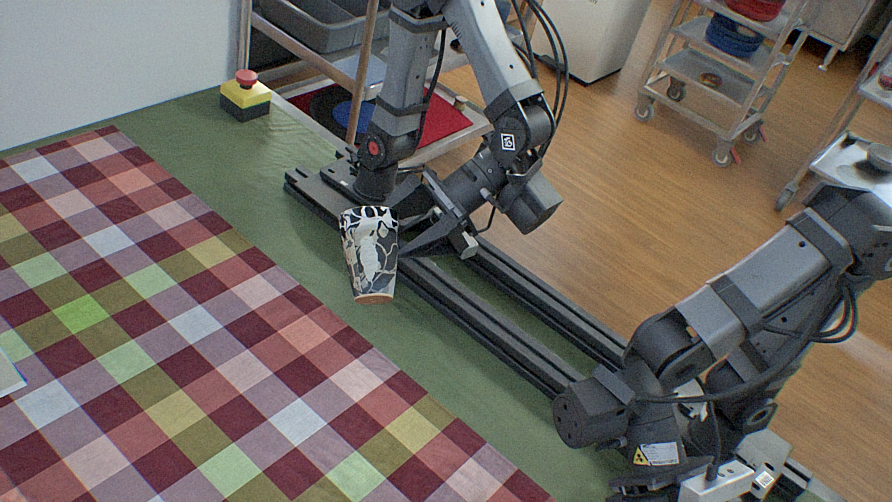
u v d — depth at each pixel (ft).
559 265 8.214
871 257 2.450
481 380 3.602
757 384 2.377
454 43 7.644
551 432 3.459
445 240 3.518
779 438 3.527
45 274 3.498
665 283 8.384
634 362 2.779
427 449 3.242
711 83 10.556
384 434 3.251
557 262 8.245
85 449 2.898
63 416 2.981
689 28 10.622
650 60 10.654
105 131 4.390
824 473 6.803
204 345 3.396
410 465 3.164
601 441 2.689
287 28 7.078
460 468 3.206
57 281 3.483
